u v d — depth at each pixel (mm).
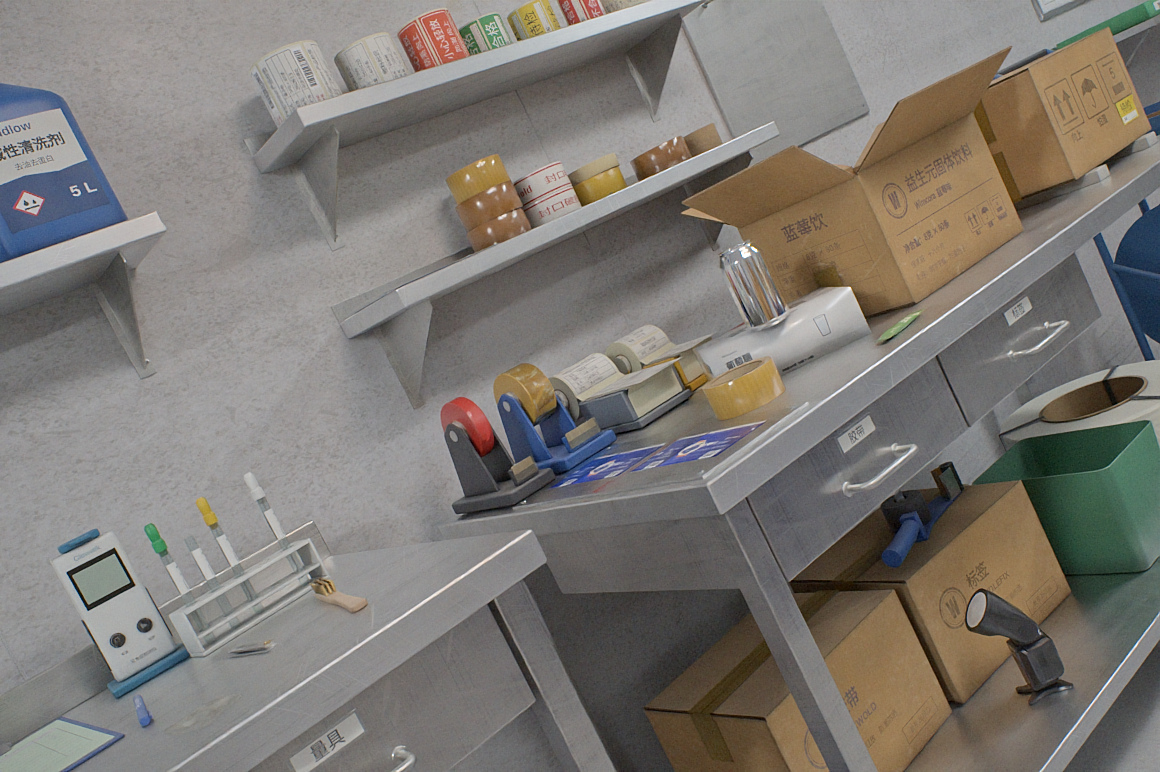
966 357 1495
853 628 1565
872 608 1599
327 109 1538
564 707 1116
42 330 1463
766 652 1621
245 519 1569
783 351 1546
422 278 1552
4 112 1332
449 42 1724
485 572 1063
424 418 1758
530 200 1838
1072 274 1681
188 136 1624
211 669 1179
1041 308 1617
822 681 1230
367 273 1748
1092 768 1698
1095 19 3248
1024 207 2041
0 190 1311
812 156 1537
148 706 1147
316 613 1204
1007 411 2650
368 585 1217
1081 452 1981
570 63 1986
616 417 1693
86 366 1486
